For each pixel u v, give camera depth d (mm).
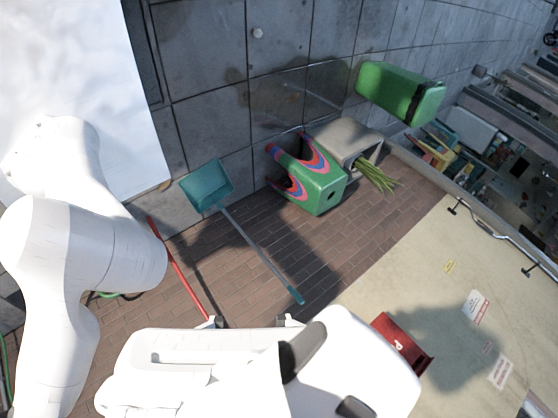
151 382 135
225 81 1120
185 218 1532
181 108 1070
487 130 3230
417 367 1032
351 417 89
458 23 2069
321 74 1473
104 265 296
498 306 1330
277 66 1243
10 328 1054
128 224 359
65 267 251
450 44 2244
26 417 231
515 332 1223
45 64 354
